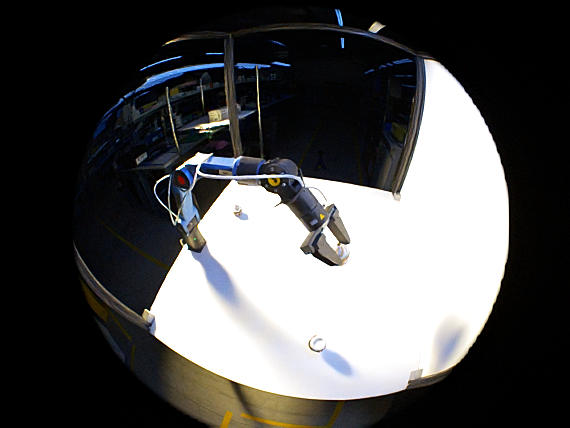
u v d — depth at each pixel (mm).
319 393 329
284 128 4646
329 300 554
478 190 269
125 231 1946
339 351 428
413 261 639
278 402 791
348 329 478
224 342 444
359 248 701
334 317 511
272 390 340
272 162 338
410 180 787
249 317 512
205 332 460
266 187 347
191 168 381
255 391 857
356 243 719
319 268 642
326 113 6472
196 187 2629
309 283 601
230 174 368
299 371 389
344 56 5412
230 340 452
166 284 567
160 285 1440
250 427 528
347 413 648
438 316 368
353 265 646
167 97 860
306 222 365
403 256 661
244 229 776
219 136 2402
